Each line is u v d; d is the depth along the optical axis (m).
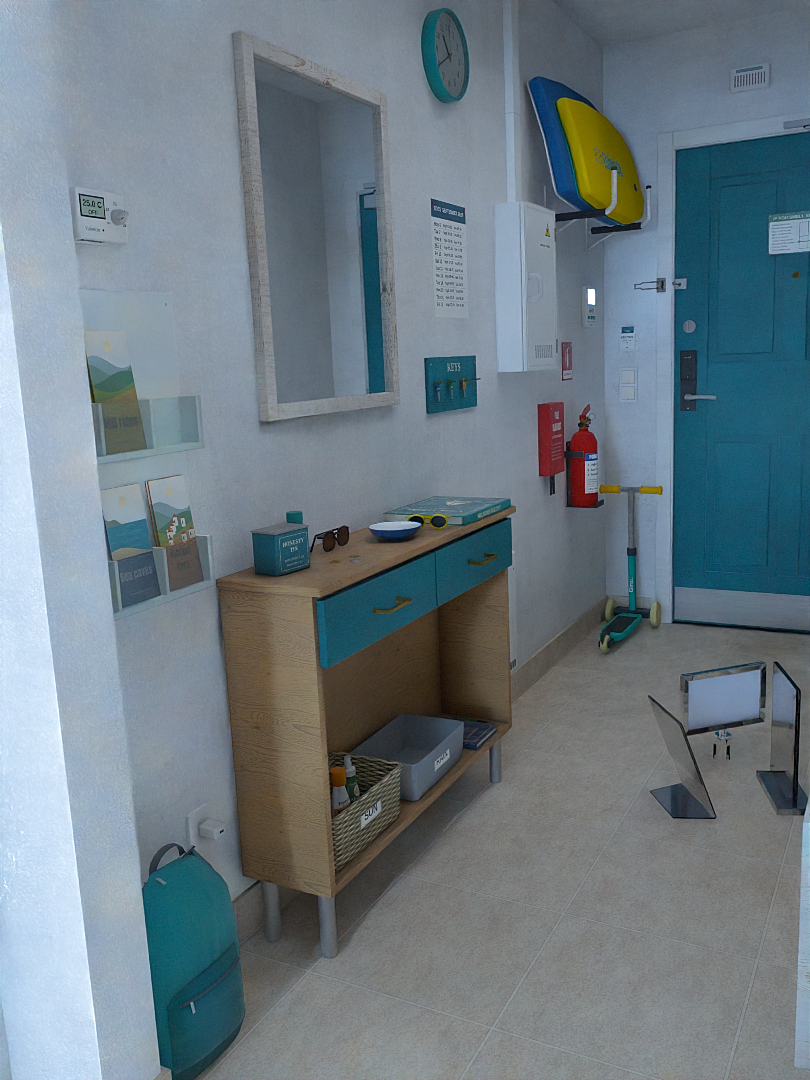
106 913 1.446
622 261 4.185
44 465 1.303
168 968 1.636
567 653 3.996
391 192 2.529
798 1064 1.663
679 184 4.020
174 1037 1.641
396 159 2.544
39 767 1.388
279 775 1.967
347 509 2.410
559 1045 1.745
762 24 3.766
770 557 4.138
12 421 1.281
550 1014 1.828
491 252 3.129
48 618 1.322
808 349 3.917
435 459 2.837
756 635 4.132
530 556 3.586
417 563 2.191
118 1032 1.481
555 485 3.797
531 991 1.896
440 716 2.830
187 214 1.838
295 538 1.962
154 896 1.643
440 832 2.547
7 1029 1.547
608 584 4.488
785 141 3.806
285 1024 1.834
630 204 3.779
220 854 2.023
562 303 3.766
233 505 2.005
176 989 1.647
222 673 2.000
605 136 3.669
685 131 3.957
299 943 2.088
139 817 1.801
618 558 4.442
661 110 3.998
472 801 2.715
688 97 3.940
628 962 1.972
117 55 1.662
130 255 1.711
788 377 3.960
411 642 2.709
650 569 4.380
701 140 3.935
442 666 2.877
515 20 3.136
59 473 1.326
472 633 2.808
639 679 3.651
